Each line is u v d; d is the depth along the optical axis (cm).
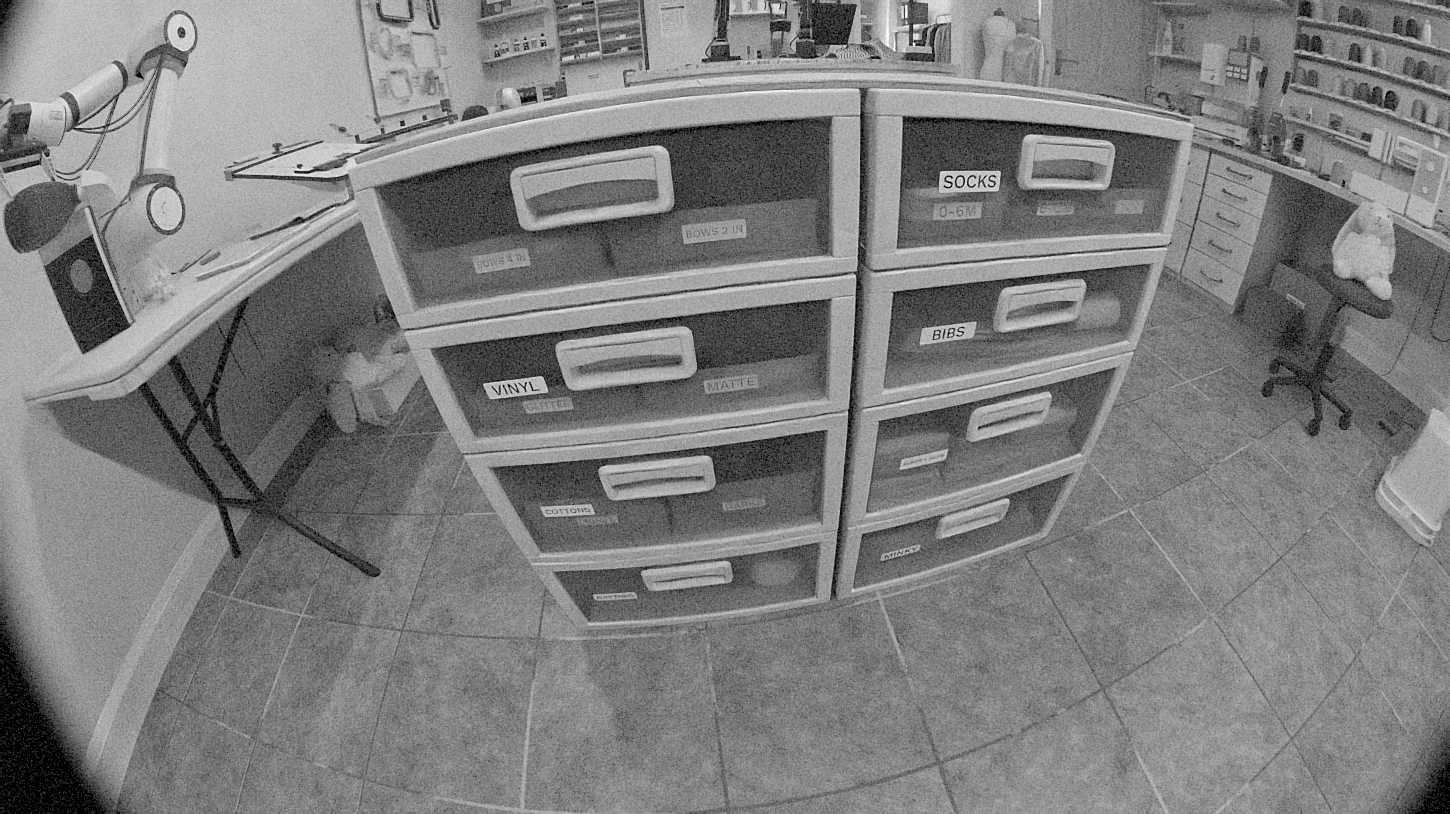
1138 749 43.6
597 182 40.7
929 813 44.7
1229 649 51.5
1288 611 51.4
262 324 107.2
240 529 81.5
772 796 50.0
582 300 43.8
